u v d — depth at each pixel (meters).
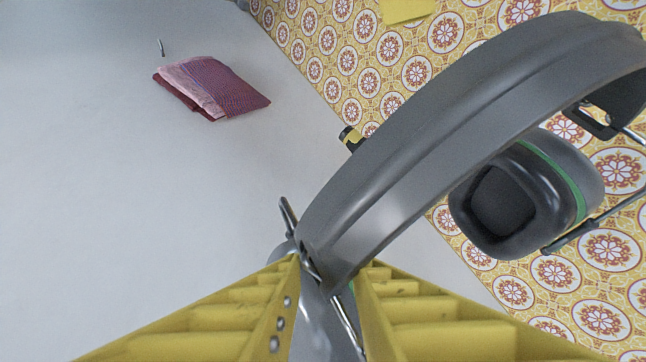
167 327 0.062
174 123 0.580
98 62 0.598
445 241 0.705
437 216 0.709
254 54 0.891
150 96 0.599
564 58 0.079
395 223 0.084
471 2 0.554
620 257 0.483
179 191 0.489
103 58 0.611
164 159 0.517
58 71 0.541
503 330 0.055
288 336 0.086
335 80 0.845
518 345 0.055
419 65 0.655
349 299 0.140
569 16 0.092
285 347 0.080
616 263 0.489
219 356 0.054
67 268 0.358
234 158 0.588
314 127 0.778
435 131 0.081
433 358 0.055
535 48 0.080
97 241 0.391
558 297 0.562
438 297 0.070
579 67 0.077
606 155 0.467
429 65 0.639
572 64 0.078
